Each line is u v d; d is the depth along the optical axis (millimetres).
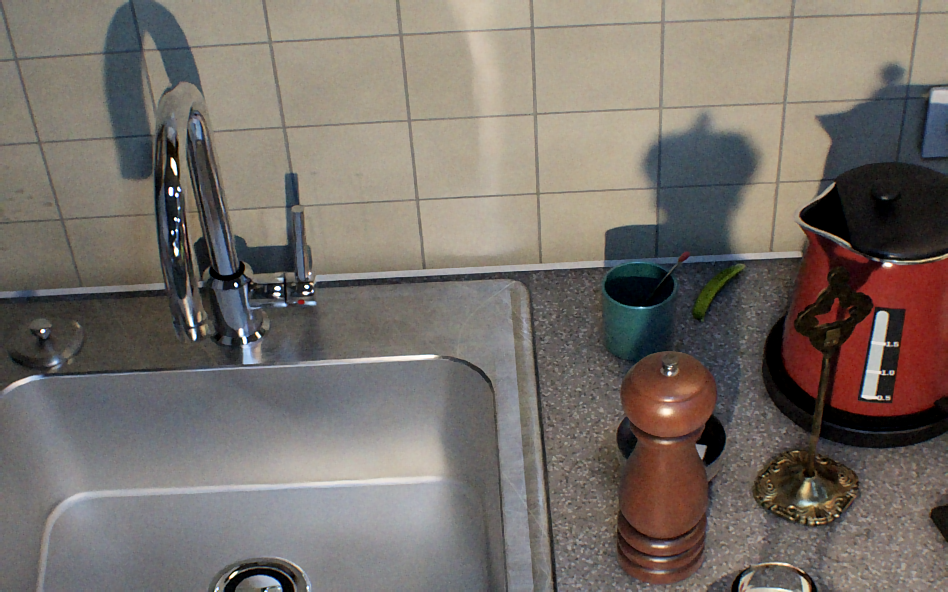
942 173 1518
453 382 1702
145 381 1694
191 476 1790
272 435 1751
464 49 1556
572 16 1532
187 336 1425
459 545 1742
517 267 1757
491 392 1654
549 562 1515
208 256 1734
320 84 1579
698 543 1483
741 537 1529
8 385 1679
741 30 1549
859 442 1584
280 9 1516
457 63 1567
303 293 1665
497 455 1601
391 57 1559
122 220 1694
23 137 1611
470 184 1675
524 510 1556
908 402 1561
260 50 1548
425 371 1696
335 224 1708
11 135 1609
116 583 1725
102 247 1719
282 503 1786
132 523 1775
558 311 1720
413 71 1572
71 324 1721
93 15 1511
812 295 1532
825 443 1596
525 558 1521
